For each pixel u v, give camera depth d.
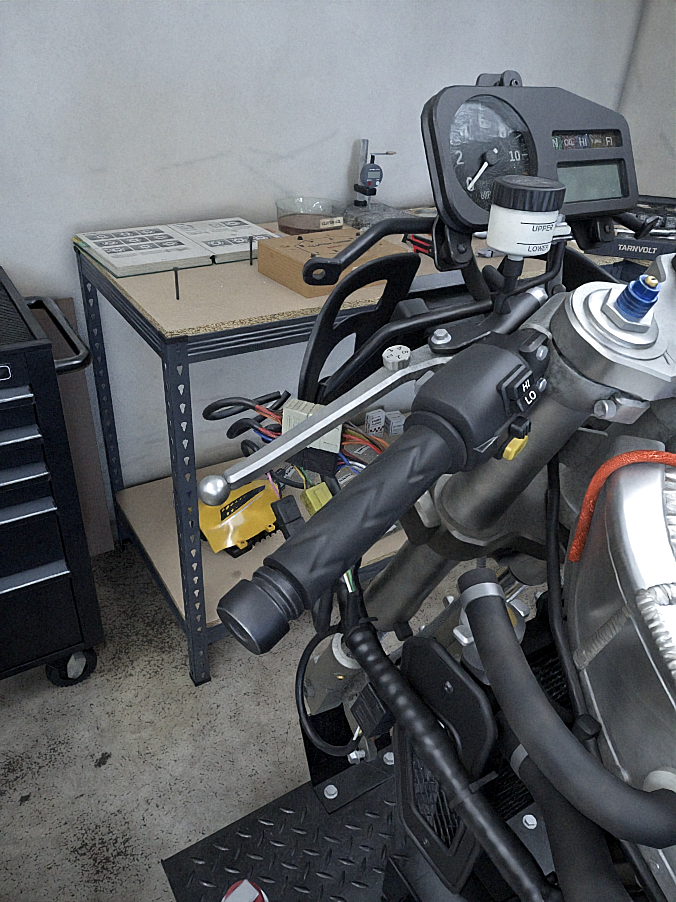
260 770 1.448
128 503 1.899
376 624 0.740
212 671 1.661
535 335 0.423
